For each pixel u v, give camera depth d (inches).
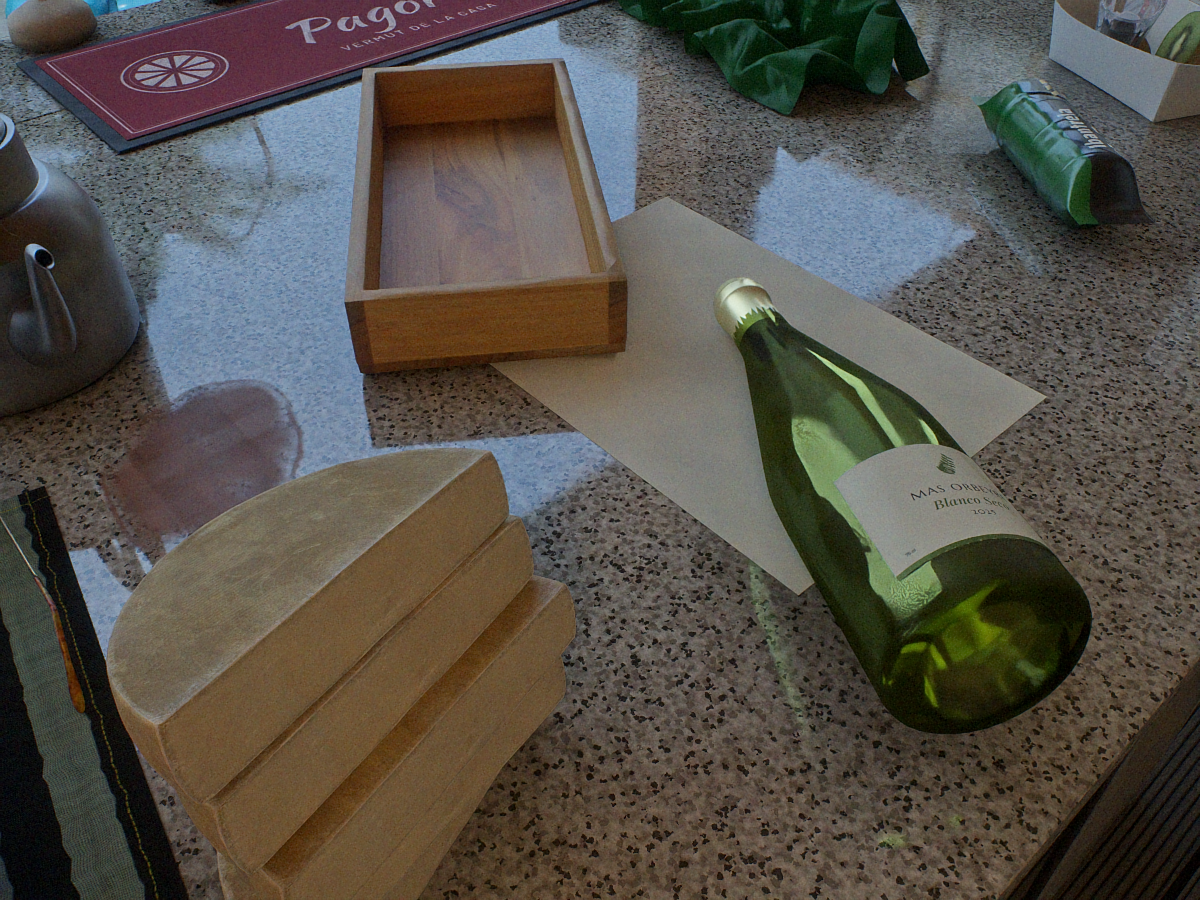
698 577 18.94
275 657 10.95
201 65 35.40
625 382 23.06
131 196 29.17
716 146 31.40
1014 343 24.14
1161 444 21.58
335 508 12.92
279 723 11.10
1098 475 20.90
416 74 30.55
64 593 18.61
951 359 23.67
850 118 32.80
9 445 21.56
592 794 15.78
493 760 14.55
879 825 15.42
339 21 38.34
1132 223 26.36
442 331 22.57
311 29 37.77
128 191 29.37
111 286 22.73
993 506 15.28
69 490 20.58
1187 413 22.31
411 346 22.72
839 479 16.50
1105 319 24.84
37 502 20.29
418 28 37.84
